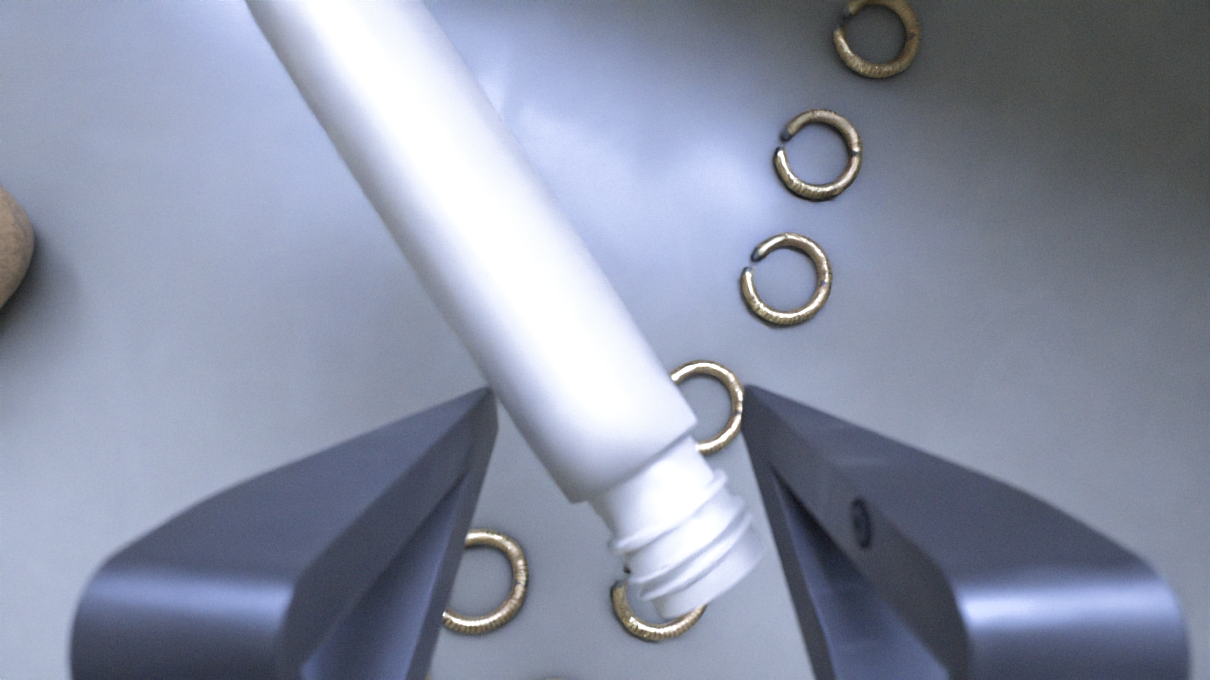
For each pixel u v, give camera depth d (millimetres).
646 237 243
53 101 225
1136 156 266
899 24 259
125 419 221
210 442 223
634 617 229
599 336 119
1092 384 257
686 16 251
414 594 112
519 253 117
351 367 229
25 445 217
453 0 242
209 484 222
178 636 70
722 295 244
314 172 233
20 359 219
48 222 223
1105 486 254
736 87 251
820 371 246
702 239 245
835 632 107
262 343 227
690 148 247
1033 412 254
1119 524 254
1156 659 68
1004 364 254
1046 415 254
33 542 215
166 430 222
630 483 126
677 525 125
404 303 233
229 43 233
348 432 228
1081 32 267
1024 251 258
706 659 235
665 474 126
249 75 233
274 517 84
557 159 242
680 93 248
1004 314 255
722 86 250
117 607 70
